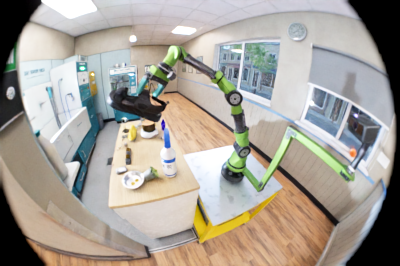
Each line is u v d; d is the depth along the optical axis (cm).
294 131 35.0
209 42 293.3
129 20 167.7
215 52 287.9
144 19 180.0
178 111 387.9
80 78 142.4
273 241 74.7
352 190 45.1
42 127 84.0
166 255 69.3
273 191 60.4
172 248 76.8
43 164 12.6
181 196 51.9
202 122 324.2
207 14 170.0
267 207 116.1
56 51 88.7
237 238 86.5
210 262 65.1
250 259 62.7
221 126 310.5
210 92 345.8
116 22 158.3
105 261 44.3
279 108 161.2
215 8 140.7
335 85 68.6
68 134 101.8
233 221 88.3
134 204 40.4
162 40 402.0
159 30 273.3
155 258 64.5
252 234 88.1
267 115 185.8
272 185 64.7
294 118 139.0
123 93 40.8
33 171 8.4
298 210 100.8
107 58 216.3
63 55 116.8
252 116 219.1
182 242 83.6
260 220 101.9
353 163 12.2
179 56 40.9
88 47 173.7
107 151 189.2
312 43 77.3
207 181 69.4
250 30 162.9
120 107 40.9
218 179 71.0
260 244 75.6
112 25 166.8
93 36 164.9
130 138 75.2
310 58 90.1
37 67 51.9
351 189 47.1
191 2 124.7
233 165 67.1
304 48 91.9
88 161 155.7
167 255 69.4
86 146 152.5
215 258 68.7
